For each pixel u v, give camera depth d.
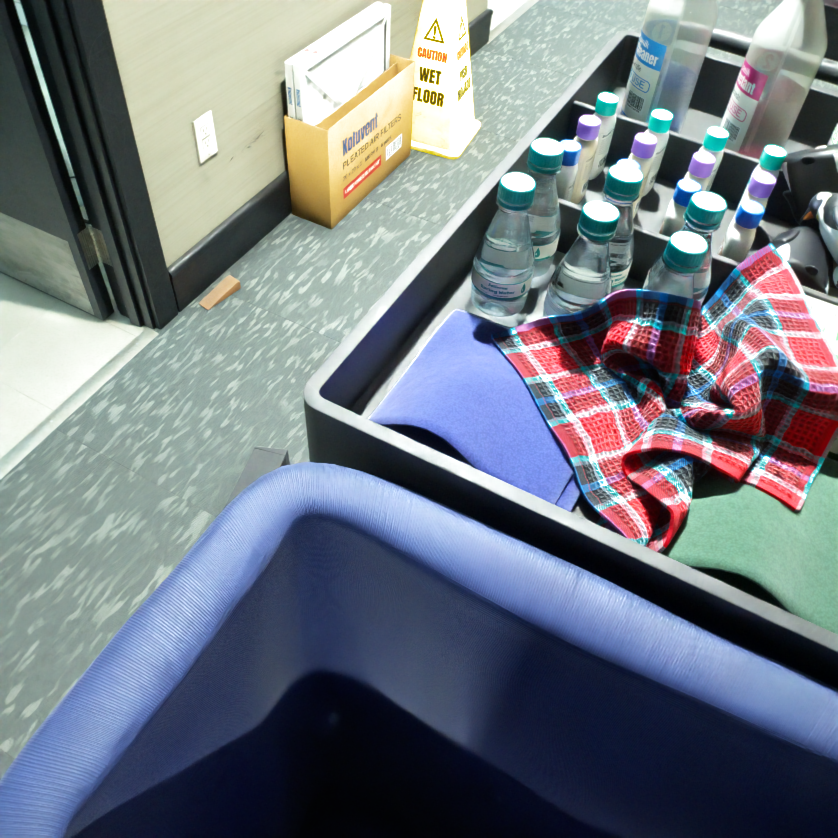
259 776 0.662
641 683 0.471
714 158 0.753
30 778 0.401
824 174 0.749
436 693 0.661
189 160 1.905
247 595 0.497
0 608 1.530
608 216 0.614
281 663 0.637
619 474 0.601
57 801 0.397
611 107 0.818
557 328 0.684
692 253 0.589
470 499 0.533
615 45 0.963
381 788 1.046
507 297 0.701
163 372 1.962
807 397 0.591
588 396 0.642
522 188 0.632
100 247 1.904
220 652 0.494
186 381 1.947
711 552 0.535
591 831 0.674
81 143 1.633
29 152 1.680
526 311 0.733
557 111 0.843
